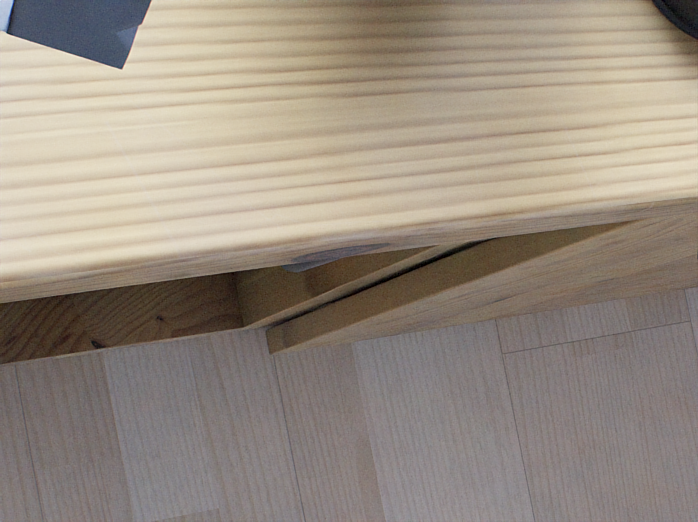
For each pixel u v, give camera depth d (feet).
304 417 3.692
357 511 3.726
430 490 3.838
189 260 1.072
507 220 1.214
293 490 3.648
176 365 3.543
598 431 4.126
